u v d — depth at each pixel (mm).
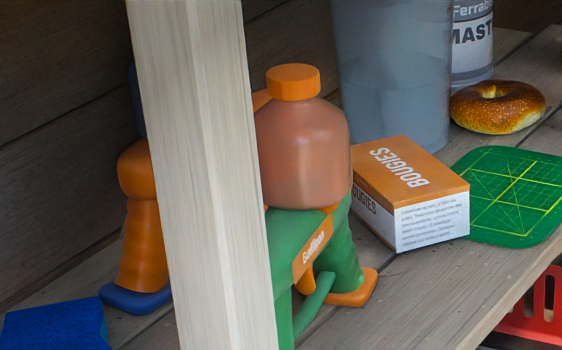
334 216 871
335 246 915
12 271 1026
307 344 913
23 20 980
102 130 1085
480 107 1222
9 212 1009
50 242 1058
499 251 1030
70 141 1053
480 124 1222
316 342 915
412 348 907
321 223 847
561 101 1306
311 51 1355
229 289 622
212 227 605
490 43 1341
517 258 1020
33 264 1046
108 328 934
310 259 830
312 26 1346
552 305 1980
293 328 867
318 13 1352
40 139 1022
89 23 1044
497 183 1131
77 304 910
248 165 612
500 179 1138
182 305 640
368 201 1039
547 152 1196
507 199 1104
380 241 1047
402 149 1084
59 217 1061
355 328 931
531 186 1125
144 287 953
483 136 1230
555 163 1167
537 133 1235
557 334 1640
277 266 788
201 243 613
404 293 974
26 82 996
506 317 1660
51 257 1063
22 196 1018
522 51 1434
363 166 1055
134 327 934
